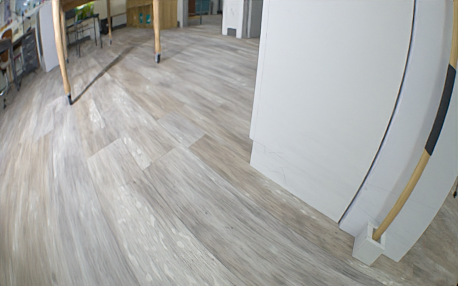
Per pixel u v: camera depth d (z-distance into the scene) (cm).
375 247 26.7
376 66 24.2
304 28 33.0
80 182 45.3
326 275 30.7
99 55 173.6
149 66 129.7
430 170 16.2
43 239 25.3
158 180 51.7
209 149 63.9
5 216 18.5
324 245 36.9
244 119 79.5
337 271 30.7
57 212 34.1
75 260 26.7
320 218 43.3
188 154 61.3
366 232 30.4
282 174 50.8
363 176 32.6
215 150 63.7
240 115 81.8
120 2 349.2
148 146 62.6
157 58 131.0
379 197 29.1
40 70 176.0
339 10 26.1
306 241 38.6
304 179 45.8
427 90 14.8
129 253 33.5
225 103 89.3
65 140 59.1
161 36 230.4
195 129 72.1
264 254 36.9
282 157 48.9
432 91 13.7
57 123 68.0
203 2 501.4
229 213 45.5
